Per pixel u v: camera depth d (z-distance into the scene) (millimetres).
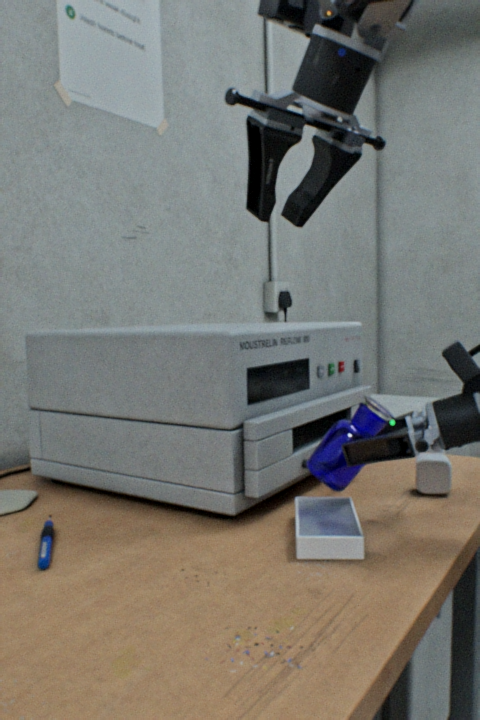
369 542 649
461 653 978
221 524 717
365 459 660
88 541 671
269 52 1682
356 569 581
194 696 390
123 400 791
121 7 1210
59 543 666
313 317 1998
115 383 796
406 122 2387
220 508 717
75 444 851
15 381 1027
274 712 372
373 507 765
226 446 705
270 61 1685
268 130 461
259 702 383
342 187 2174
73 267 1129
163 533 692
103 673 418
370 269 2429
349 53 443
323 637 460
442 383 2397
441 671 1353
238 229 1602
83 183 1143
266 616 495
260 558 614
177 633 471
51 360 864
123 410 792
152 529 705
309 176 538
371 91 2401
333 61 447
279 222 1788
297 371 833
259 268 1698
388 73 2408
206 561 610
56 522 735
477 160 2252
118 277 1230
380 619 484
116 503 807
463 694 981
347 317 2240
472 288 2303
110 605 519
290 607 509
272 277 1737
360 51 444
